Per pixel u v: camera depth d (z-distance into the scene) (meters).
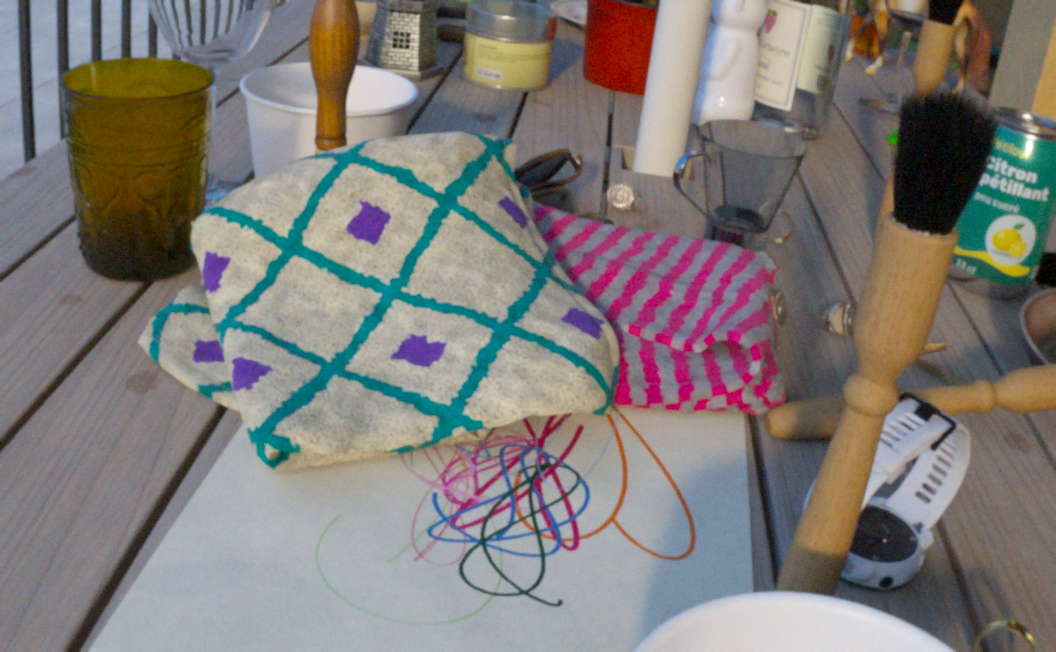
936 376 0.544
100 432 0.407
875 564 0.375
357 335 0.448
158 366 0.458
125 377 0.446
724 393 0.464
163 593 0.332
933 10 0.625
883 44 1.211
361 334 0.448
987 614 0.373
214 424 0.435
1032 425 0.516
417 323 0.451
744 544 0.398
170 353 0.453
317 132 0.525
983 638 0.365
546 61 0.942
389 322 0.453
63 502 0.365
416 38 0.918
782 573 0.329
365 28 1.024
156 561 0.345
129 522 0.362
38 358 0.448
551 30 0.928
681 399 0.465
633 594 0.365
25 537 0.344
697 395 0.464
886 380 0.289
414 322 0.451
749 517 0.414
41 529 0.350
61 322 0.479
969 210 0.640
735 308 0.497
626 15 0.941
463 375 0.429
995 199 0.622
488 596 0.355
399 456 0.422
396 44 0.970
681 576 0.377
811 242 0.697
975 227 0.637
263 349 0.427
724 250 0.563
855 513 0.310
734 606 0.267
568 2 1.270
